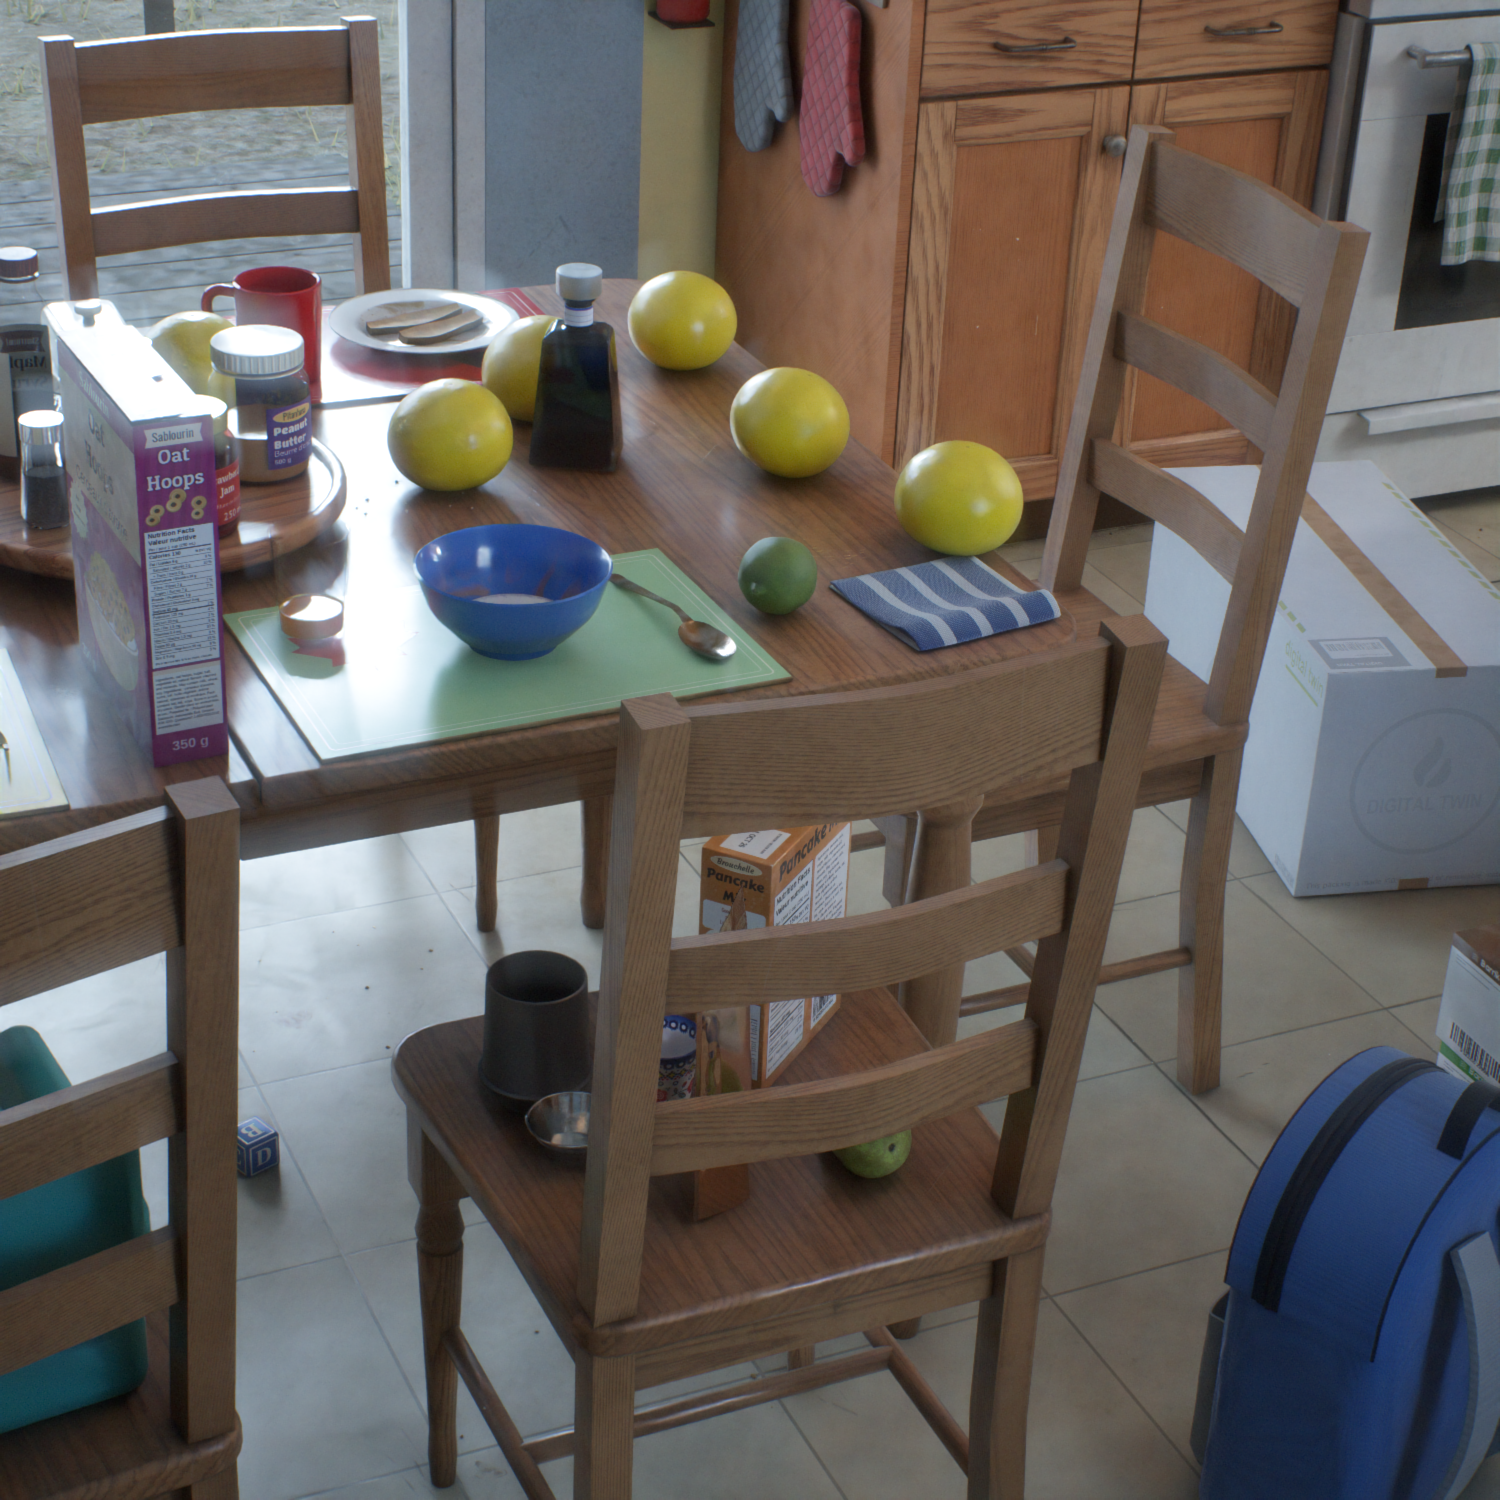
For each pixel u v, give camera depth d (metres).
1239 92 4.023
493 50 4.173
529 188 4.294
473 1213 2.813
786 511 2.499
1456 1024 2.902
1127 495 2.984
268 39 3.132
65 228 3.091
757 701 1.745
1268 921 3.369
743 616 2.306
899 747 1.778
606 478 2.549
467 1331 2.656
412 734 2.094
